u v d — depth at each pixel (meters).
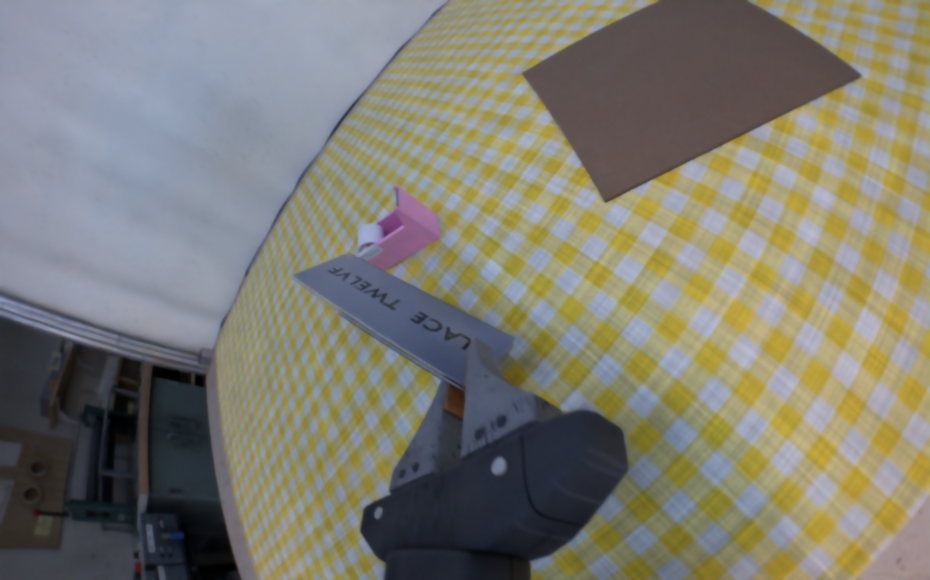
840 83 0.123
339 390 0.365
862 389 0.093
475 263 0.304
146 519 0.650
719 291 0.173
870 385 0.090
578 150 0.271
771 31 0.168
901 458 0.063
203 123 0.521
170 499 0.819
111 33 0.286
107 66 0.321
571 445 0.074
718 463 0.140
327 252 0.490
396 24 0.617
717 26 0.207
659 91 0.235
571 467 0.070
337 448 0.336
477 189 0.335
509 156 0.324
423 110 0.466
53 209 0.360
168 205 0.551
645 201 0.223
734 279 0.168
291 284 0.540
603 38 0.294
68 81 0.274
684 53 0.226
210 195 0.608
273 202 0.720
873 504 0.065
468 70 0.435
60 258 0.410
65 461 0.818
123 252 0.518
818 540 0.079
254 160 0.633
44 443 0.768
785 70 0.158
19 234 0.313
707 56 0.210
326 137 0.698
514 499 0.073
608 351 0.208
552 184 0.280
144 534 0.600
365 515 0.127
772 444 0.122
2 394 0.689
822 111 0.137
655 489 0.157
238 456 0.498
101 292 0.521
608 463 0.073
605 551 0.157
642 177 0.226
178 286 0.648
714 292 0.175
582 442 0.073
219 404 0.633
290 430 0.406
